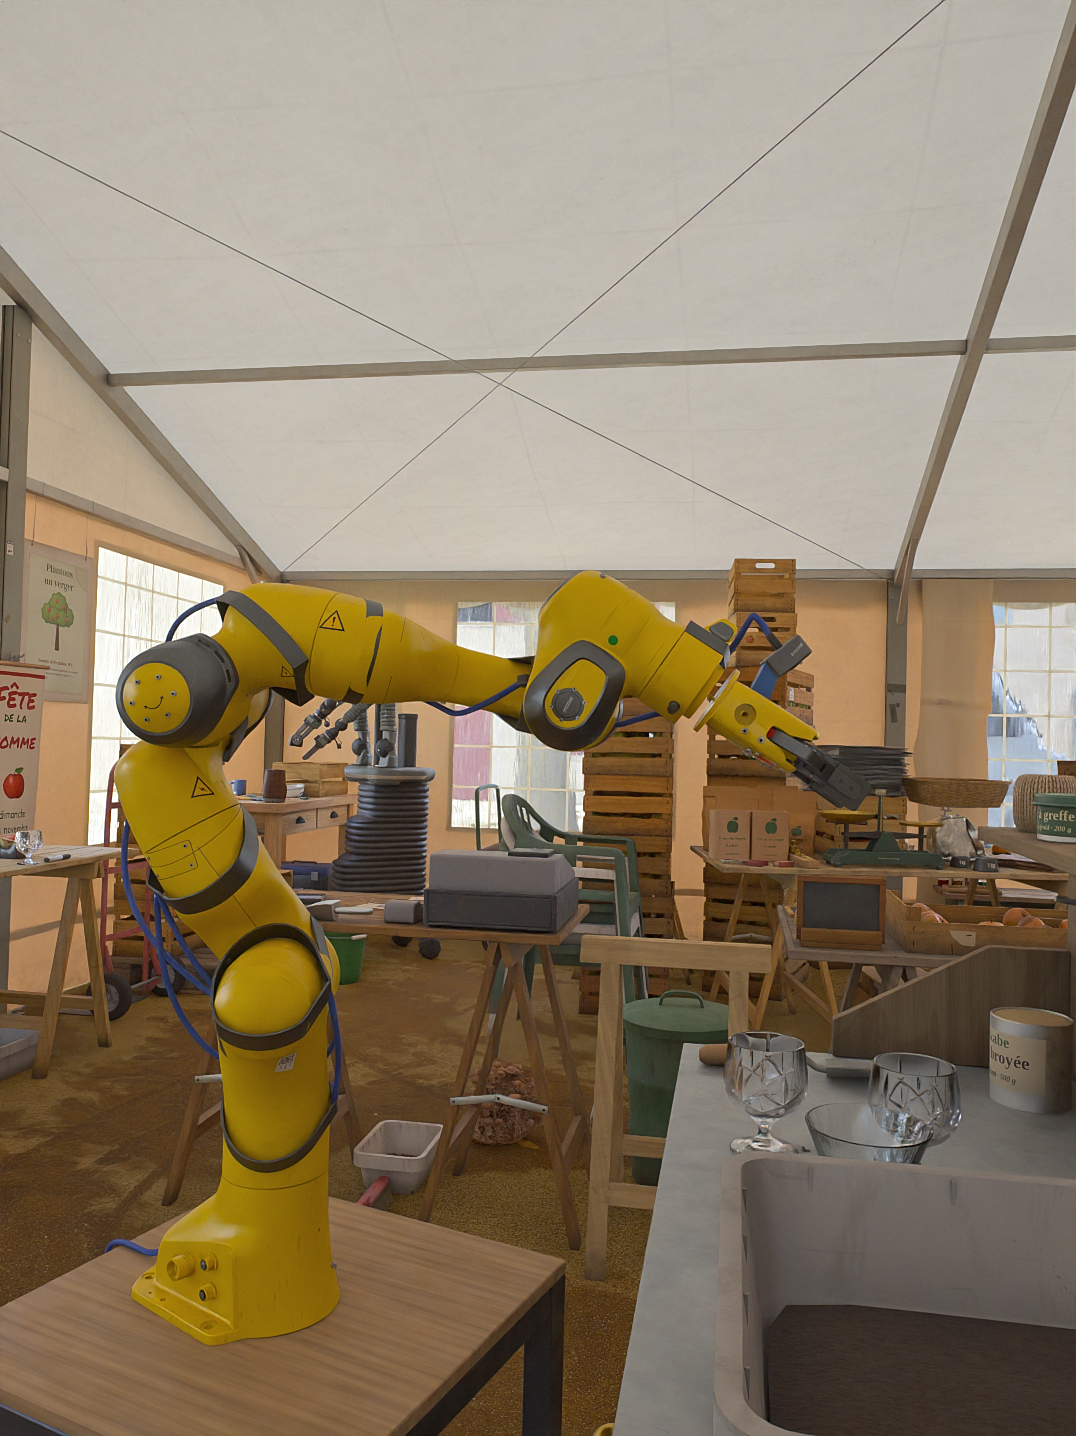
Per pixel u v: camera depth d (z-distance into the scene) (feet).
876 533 19.286
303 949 3.571
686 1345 2.370
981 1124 3.834
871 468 17.303
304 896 9.500
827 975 13.131
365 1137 9.493
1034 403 15.420
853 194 12.101
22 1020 12.169
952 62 10.508
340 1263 3.924
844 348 14.344
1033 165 11.114
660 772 15.388
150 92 11.503
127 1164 9.641
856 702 20.628
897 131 11.291
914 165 11.687
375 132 11.755
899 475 17.463
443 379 15.959
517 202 12.532
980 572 20.118
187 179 12.625
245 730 3.729
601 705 3.328
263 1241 3.473
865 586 20.649
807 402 15.792
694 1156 3.467
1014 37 10.235
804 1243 2.334
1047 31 10.168
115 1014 14.347
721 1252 1.929
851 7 10.039
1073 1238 2.248
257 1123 3.482
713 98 11.046
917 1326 2.184
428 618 22.208
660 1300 2.560
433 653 3.648
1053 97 10.358
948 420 15.316
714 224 12.663
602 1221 7.863
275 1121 3.485
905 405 15.714
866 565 20.485
